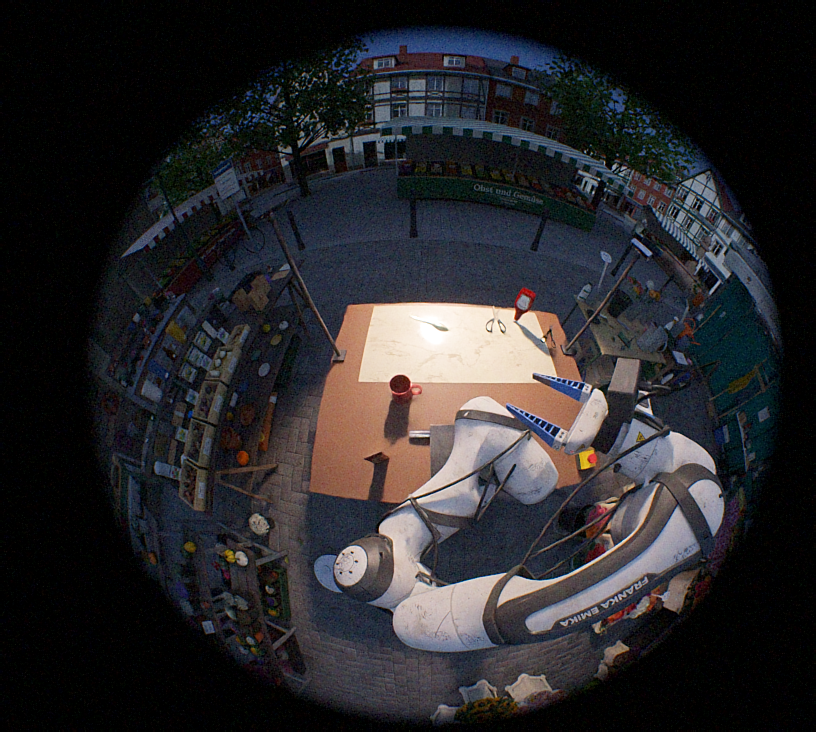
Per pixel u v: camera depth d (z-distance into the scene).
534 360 0.919
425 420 0.771
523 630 0.073
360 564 0.191
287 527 1.130
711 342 1.655
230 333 1.106
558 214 4.390
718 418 1.495
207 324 0.974
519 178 3.914
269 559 0.785
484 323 1.013
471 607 0.128
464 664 0.532
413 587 0.204
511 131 2.431
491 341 0.959
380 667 0.475
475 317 1.030
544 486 0.301
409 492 0.643
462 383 0.850
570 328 2.246
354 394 0.808
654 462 0.142
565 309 2.418
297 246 3.016
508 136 2.230
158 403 0.540
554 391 0.845
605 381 1.593
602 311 1.372
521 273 2.742
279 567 0.903
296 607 0.734
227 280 2.850
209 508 0.534
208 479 0.614
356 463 0.680
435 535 0.269
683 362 1.124
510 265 2.831
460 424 0.379
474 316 1.033
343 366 0.868
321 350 1.948
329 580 0.910
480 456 0.331
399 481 0.660
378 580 0.177
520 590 0.116
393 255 2.832
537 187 3.840
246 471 0.985
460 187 4.142
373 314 1.018
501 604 0.109
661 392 0.139
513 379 0.866
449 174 3.820
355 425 0.748
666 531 0.058
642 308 1.176
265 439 1.398
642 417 0.176
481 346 0.942
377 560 0.202
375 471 0.671
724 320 1.069
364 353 0.902
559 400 0.824
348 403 0.789
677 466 0.115
